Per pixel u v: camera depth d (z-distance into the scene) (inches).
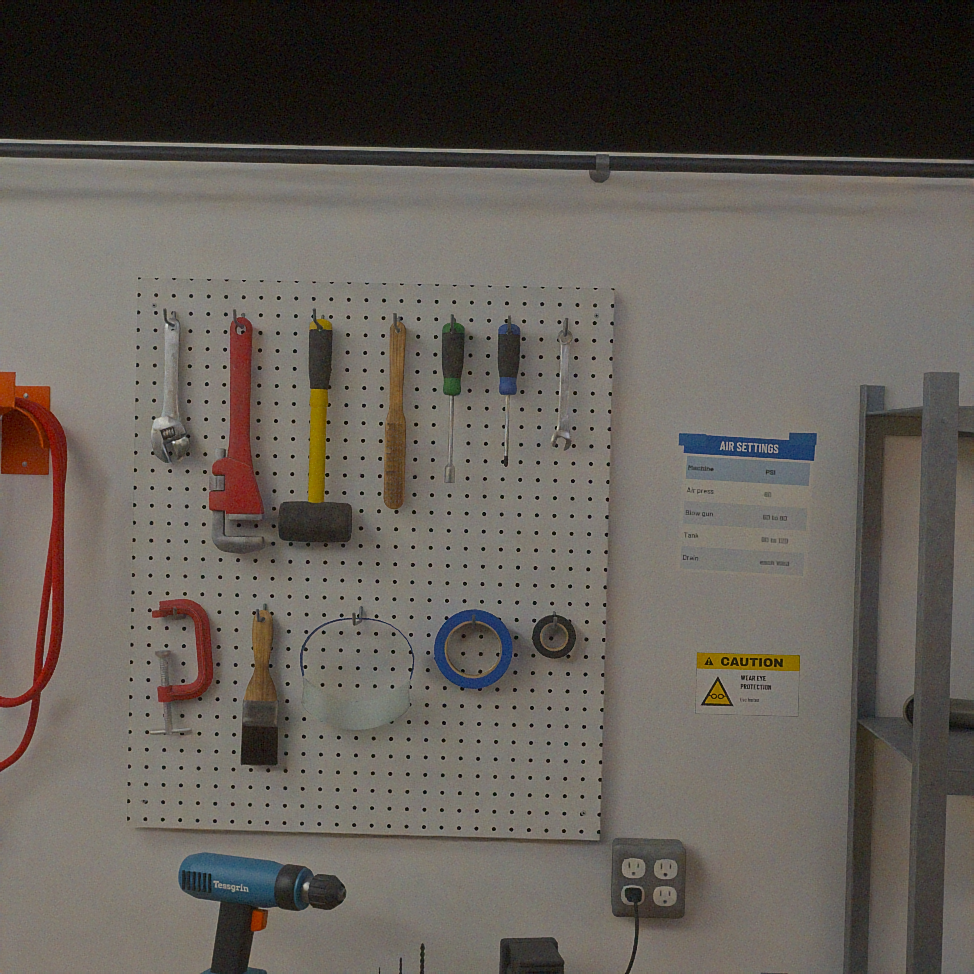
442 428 92.90
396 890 94.33
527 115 12.90
